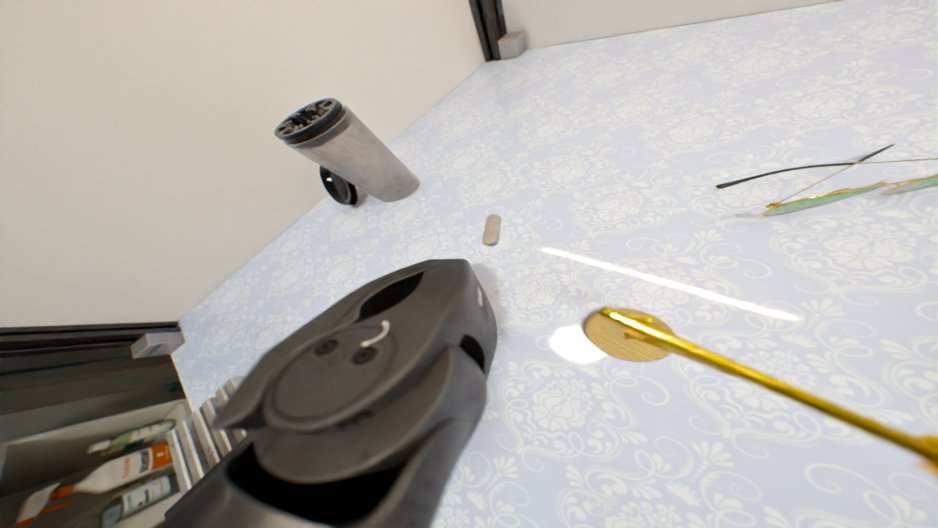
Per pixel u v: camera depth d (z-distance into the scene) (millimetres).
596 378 168
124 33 203
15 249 235
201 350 328
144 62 218
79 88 205
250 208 352
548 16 373
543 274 218
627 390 159
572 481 147
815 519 114
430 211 310
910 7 225
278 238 405
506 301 217
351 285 293
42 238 242
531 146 306
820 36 243
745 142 215
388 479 76
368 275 291
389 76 366
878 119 188
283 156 338
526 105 353
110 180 248
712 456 133
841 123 196
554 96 341
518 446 164
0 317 257
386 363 64
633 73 309
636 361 153
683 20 318
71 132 216
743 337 153
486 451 168
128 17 200
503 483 157
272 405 58
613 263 202
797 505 117
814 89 217
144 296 333
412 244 292
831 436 124
